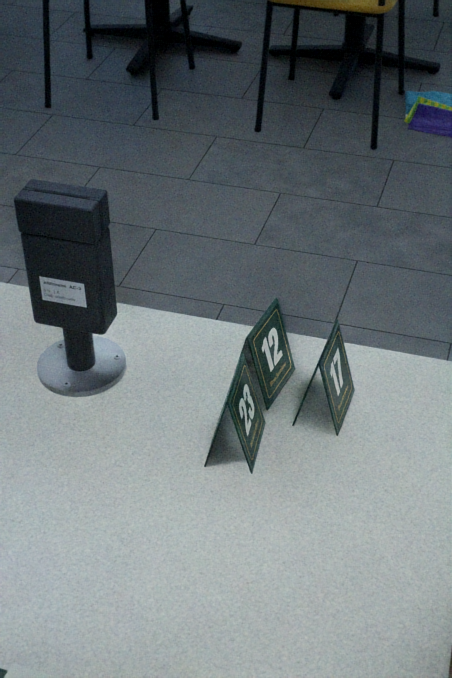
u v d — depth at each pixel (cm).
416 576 94.7
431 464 105.6
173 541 98.1
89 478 104.6
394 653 88.4
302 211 316.1
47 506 101.7
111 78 390.5
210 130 357.4
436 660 87.8
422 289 284.3
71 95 379.6
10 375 117.1
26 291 129.5
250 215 314.6
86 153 345.6
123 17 436.8
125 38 419.6
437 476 104.3
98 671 87.3
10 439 109.0
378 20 324.2
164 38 411.9
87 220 102.3
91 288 107.5
